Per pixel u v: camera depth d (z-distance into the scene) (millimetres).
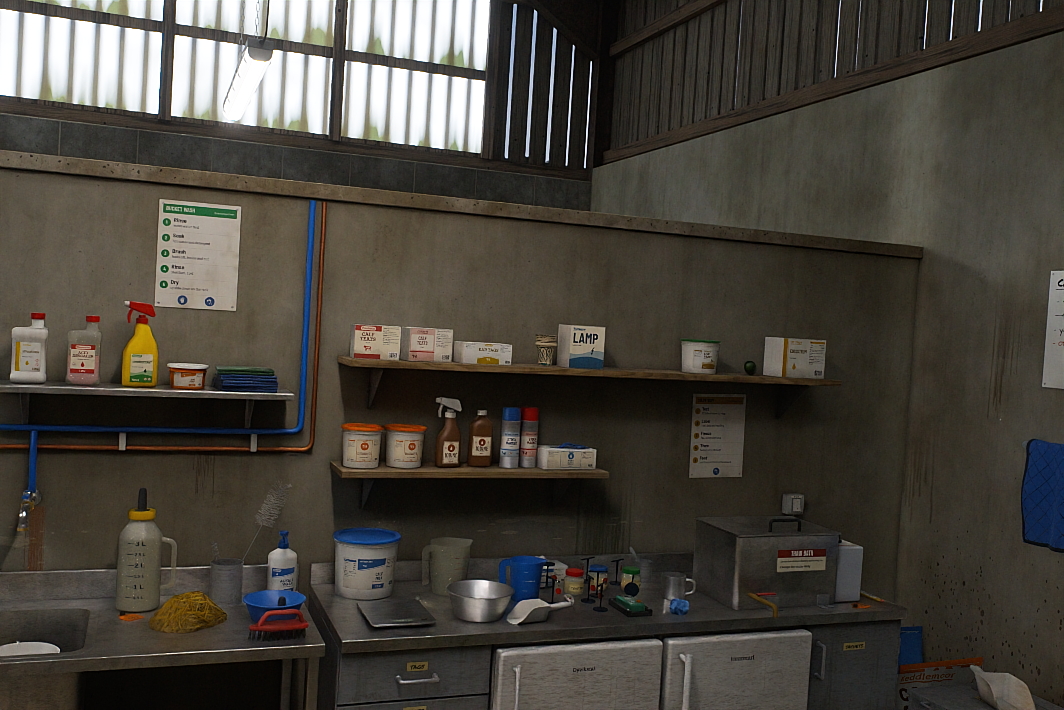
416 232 3496
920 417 4232
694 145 6109
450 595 3126
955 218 4097
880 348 4230
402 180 7008
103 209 3138
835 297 4135
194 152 6514
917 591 4203
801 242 4038
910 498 4265
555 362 3708
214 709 3339
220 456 3303
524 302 3652
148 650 2738
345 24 6893
